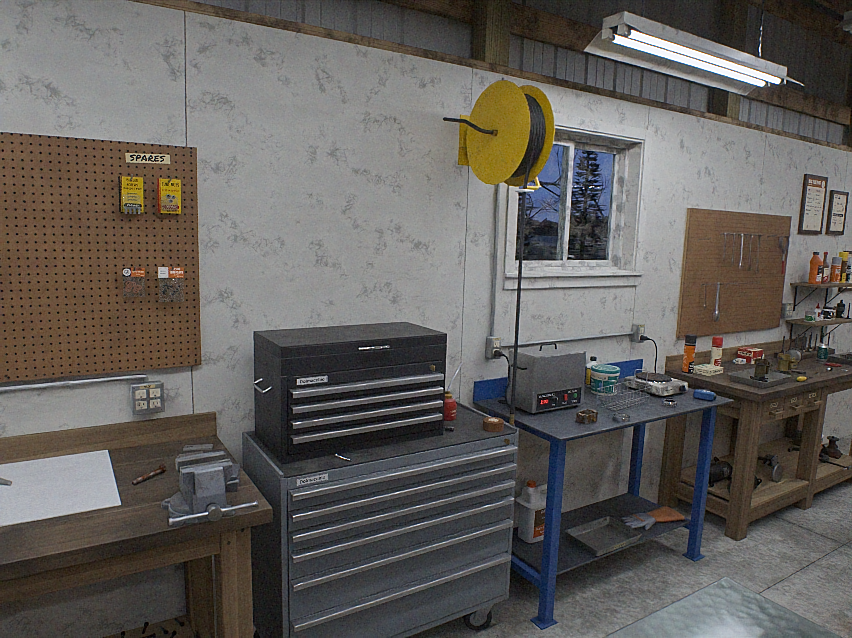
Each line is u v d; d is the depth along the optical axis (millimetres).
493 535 2466
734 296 3981
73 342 1976
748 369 3630
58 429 2010
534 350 2815
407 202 2598
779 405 3440
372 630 2211
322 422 2064
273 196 2287
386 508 2170
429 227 2675
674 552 3287
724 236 3824
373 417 2204
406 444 2272
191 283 2151
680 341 3773
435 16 2699
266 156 2251
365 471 2098
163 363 2138
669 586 2961
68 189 1905
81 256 1953
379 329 2368
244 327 2301
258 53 2180
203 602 2265
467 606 2448
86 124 1926
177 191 2050
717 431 4154
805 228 4369
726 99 3702
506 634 2576
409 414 2286
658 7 3453
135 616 2232
